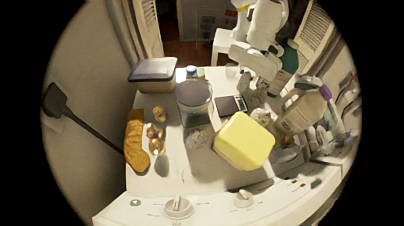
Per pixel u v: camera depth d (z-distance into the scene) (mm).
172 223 151
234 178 308
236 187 293
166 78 358
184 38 2315
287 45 272
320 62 601
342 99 442
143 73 369
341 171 133
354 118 307
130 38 447
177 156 339
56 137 115
